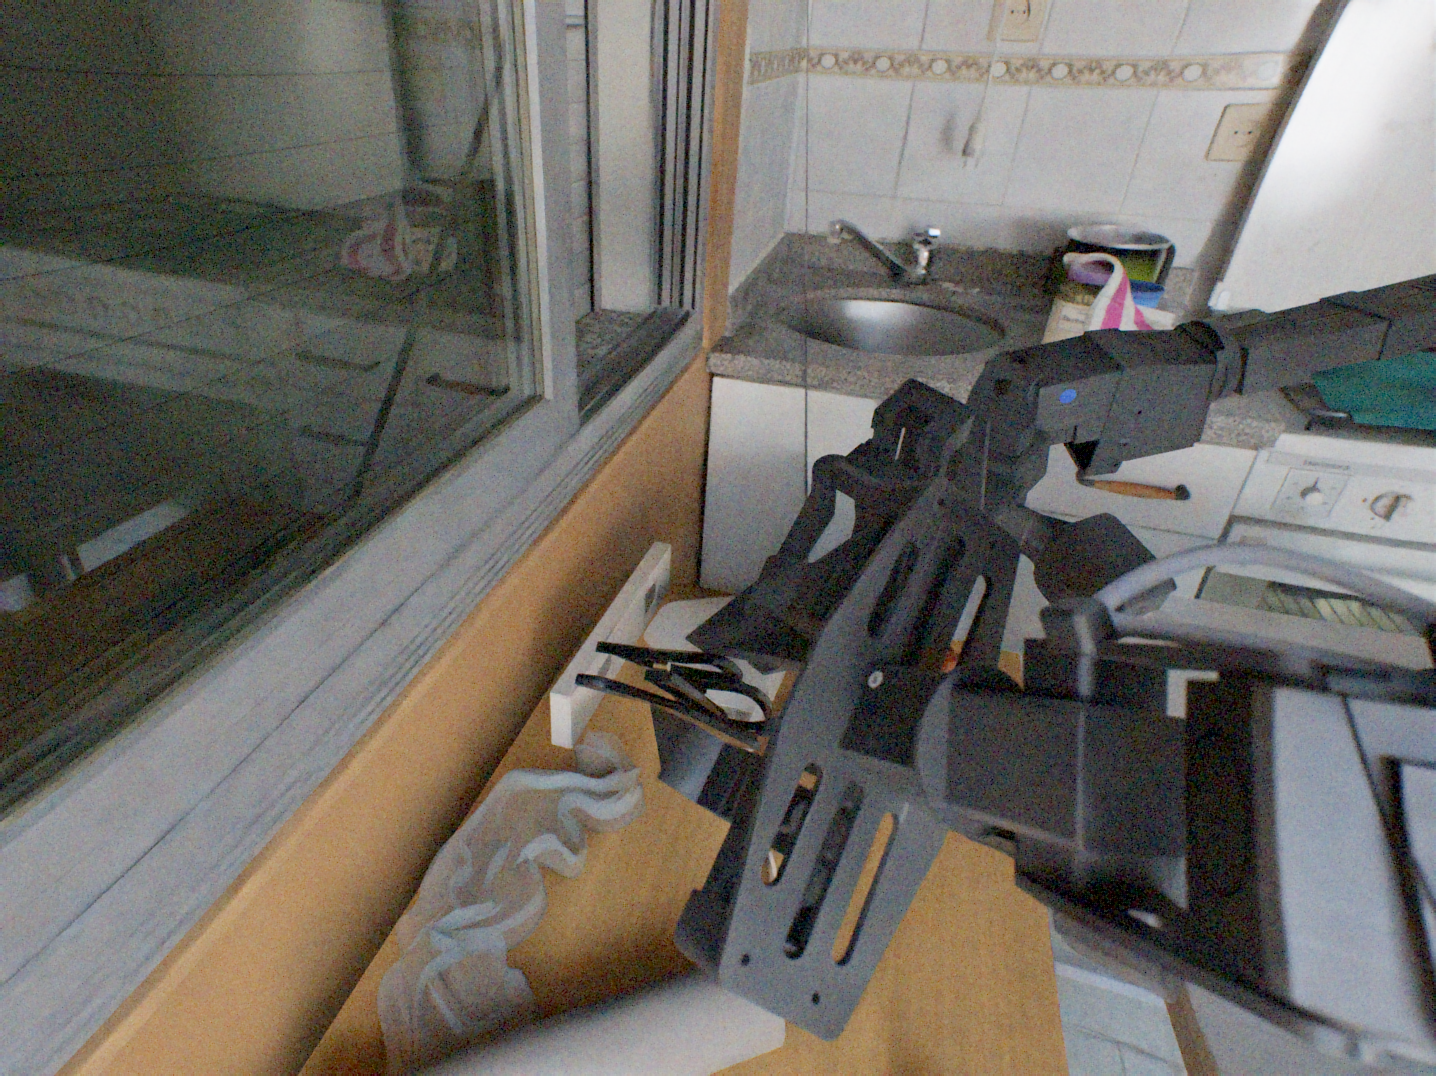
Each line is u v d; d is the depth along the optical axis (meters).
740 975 0.208
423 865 0.673
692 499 1.375
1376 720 0.135
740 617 0.294
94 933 0.383
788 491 1.387
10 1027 0.363
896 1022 0.542
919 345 1.637
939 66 1.559
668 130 1.097
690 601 0.845
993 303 1.564
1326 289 1.526
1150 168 1.550
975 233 1.670
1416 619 0.172
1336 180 1.462
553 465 0.764
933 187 1.652
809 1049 0.525
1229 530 1.240
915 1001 0.553
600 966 0.561
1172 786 0.186
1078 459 0.503
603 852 0.633
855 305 1.642
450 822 0.705
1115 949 0.231
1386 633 0.879
